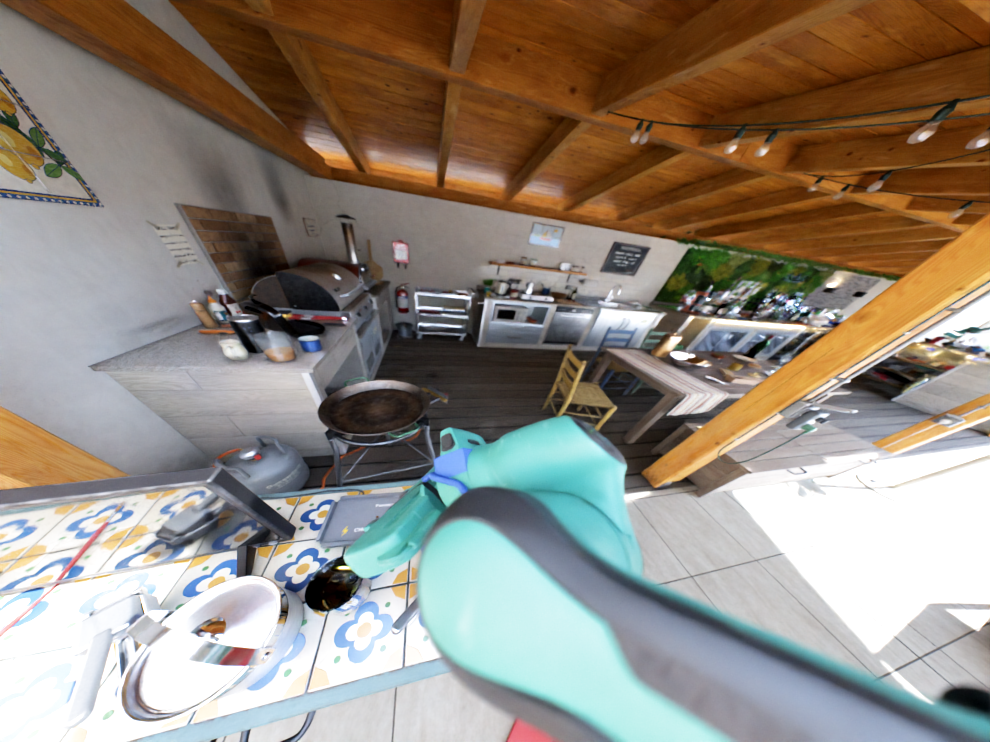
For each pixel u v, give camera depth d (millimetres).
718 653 73
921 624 1128
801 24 638
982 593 1288
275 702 356
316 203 2582
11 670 350
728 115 1437
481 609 99
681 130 1530
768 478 1583
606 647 83
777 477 1610
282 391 1134
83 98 868
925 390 3417
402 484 692
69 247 836
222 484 330
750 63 1031
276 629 351
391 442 922
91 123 889
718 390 1676
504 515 124
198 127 1303
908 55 859
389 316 3391
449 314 3414
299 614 420
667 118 1479
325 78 1531
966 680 975
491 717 763
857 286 4827
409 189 2740
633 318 3660
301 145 1927
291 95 1715
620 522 176
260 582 387
